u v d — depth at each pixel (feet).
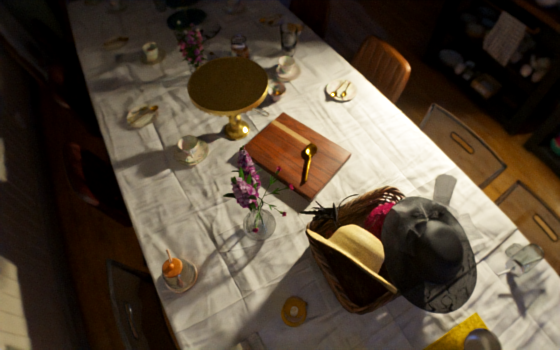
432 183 4.486
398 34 10.466
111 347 5.496
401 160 4.702
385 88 6.155
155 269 3.846
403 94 8.910
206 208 4.296
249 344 3.399
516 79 7.294
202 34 6.413
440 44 9.044
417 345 3.369
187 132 5.013
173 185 4.493
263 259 3.917
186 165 4.617
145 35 6.444
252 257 3.931
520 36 6.542
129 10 7.018
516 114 7.688
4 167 5.609
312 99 5.387
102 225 6.809
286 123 4.929
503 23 6.743
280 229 4.128
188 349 3.367
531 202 7.036
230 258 3.926
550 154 7.425
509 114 8.016
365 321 3.519
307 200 4.327
